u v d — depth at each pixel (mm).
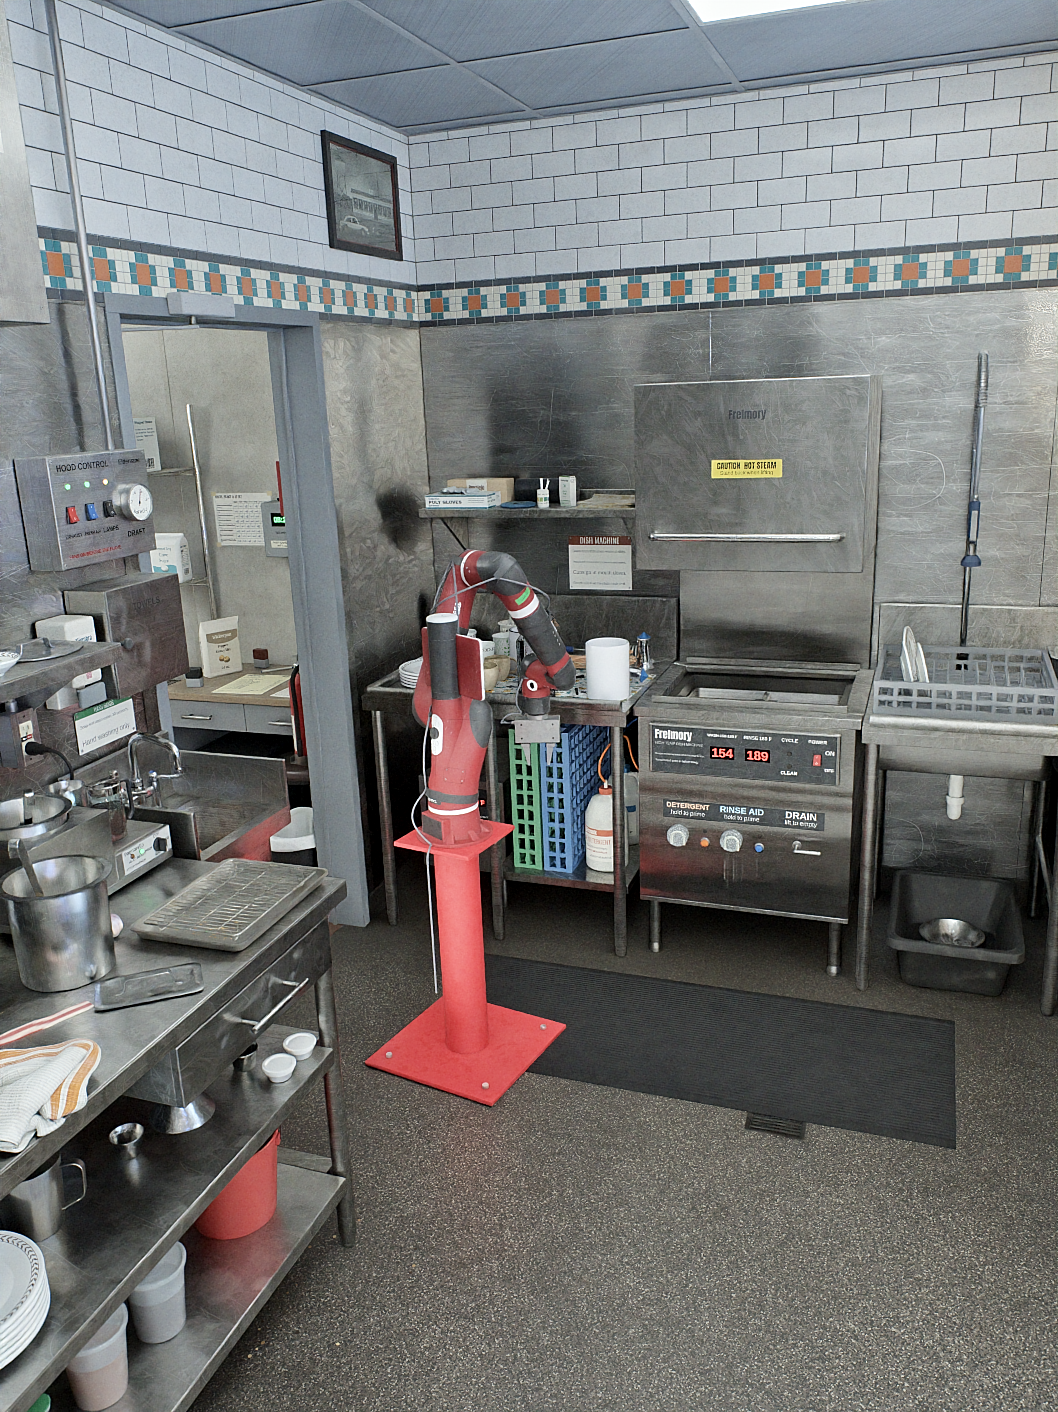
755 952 3729
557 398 4070
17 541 2414
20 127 2117
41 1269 1682
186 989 1895
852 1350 2195
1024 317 3491
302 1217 2330
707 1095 2990
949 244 3509
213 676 4583
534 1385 2148
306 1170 2471
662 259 3817
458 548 4363
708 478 3257
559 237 3917
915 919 3873
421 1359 2217
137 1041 1757
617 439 4034
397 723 4192
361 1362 2216
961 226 3485
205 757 2849
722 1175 2693
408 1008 3481
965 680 3637
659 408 3252
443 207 4030
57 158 2460
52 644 2358
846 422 3086
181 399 4617
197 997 1879
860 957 3439
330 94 3418
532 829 4215
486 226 3995
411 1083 3103
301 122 3359
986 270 3495
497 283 4035
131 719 2785
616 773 3557
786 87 3549
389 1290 2390
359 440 3800
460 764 2967
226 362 4499
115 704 2727
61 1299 1725
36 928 1878
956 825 3981
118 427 2689
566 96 3563
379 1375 2185
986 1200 2575
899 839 4065
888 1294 2325
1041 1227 2488
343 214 3604
